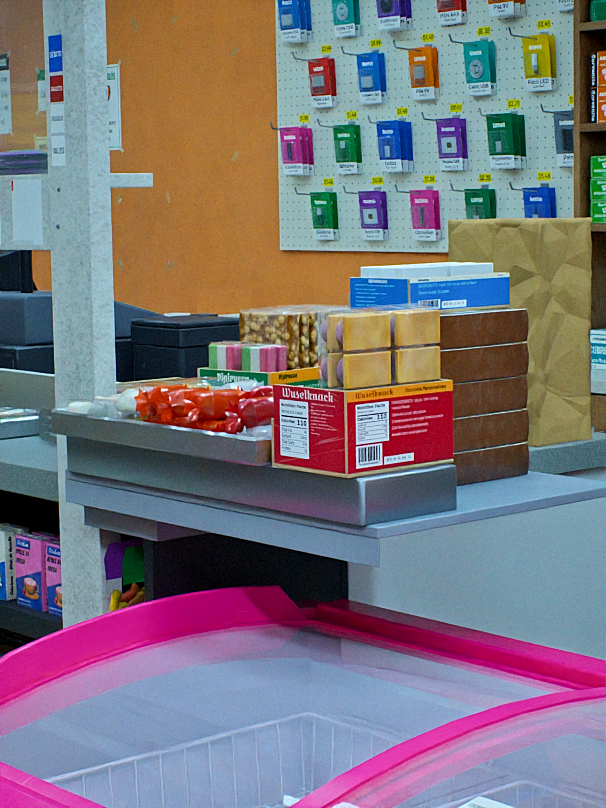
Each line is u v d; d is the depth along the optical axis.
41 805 1.556
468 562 2.414
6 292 3.147
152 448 1.967
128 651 1.918
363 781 1.473
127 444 2.002
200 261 5.637
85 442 2.098
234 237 5.497
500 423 2.006
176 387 2.000
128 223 5.916
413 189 4.866
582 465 2.538
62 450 2.242
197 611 1.985
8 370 2.858
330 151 5.108
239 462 1.851
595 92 4.145
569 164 4.414
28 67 6.297
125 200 5.918
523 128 4.535
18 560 2.502
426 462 1.810
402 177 4.894
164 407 1.965
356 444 1.746
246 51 5.378
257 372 2.111
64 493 2.247
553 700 1.632
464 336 1.957
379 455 1.767
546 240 2.503
